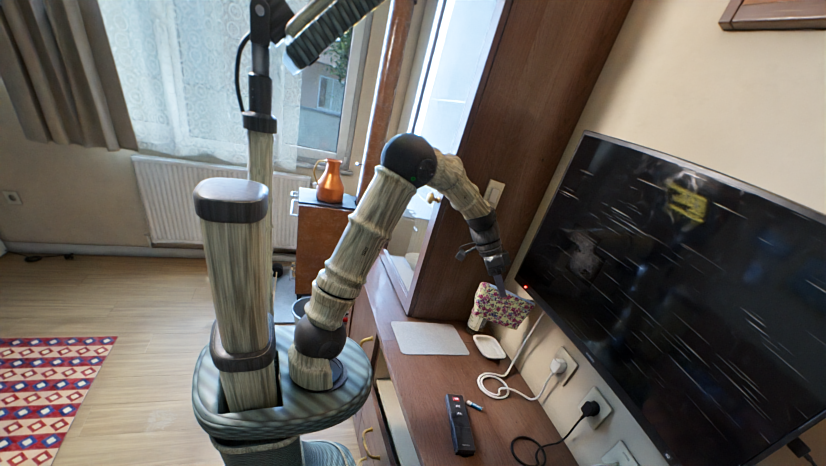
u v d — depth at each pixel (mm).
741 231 374
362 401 738
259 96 382
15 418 970
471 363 994
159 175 1613
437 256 919
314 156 2020
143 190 1630
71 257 1700
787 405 347
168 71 1340
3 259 1495
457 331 1098
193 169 1674
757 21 338
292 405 638
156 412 1253
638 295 547
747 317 384
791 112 344
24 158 1297
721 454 431
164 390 1342
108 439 1087
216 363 500
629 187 525
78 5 908
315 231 1776
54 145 1324
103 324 1457
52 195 1480
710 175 397
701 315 446
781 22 317
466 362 989
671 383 505
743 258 378
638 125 566
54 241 1653
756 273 366
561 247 707
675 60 470
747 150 406
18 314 1285
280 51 1423
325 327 595
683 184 436
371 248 531
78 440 1032
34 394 1062
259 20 310
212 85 1420
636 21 516
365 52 1634
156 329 1572
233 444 869
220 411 589
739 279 387
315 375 640
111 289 1656
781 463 416
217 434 570
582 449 825
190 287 1920
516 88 608
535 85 612
